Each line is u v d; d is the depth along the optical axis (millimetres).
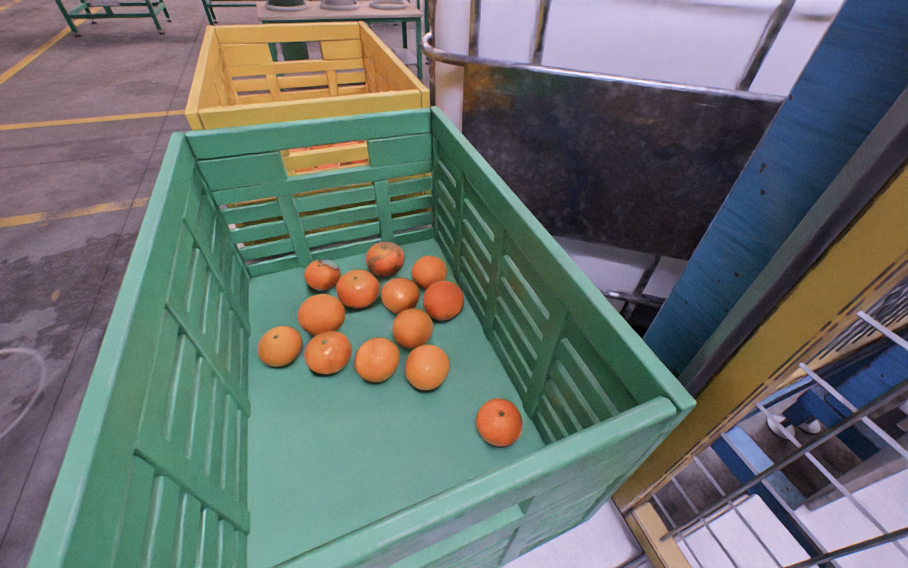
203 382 359
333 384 498
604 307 292
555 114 885
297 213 583
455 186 554
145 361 266
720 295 254
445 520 187
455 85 939
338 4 3044
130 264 298
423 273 600
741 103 787
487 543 281
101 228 1803
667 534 353
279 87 958
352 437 450
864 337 674
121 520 213
